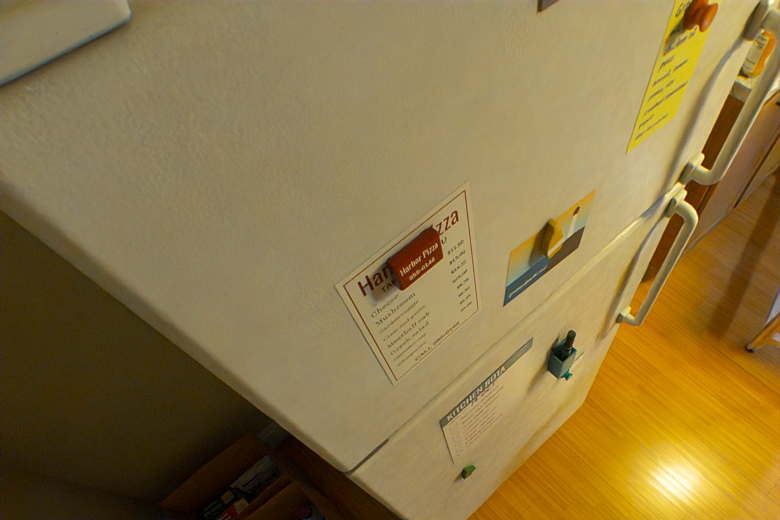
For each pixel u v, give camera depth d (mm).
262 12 205
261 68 219
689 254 2203
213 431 1584
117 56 183
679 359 1995
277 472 1730
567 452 1854
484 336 636
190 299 274
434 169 348
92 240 217
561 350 978
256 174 252
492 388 819
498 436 1119
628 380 1965
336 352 415
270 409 405
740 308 2082
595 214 627
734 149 696
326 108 255
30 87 174
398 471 759
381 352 469
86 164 196
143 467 1461
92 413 1200
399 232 367
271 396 391
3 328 926
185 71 199
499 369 776
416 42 267
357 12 233
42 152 184
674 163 715
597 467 1827
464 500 1371
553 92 387
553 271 657
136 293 249
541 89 374
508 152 398
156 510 1588
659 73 493
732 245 2215
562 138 444
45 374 1046
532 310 732
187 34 193
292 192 275
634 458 1836
